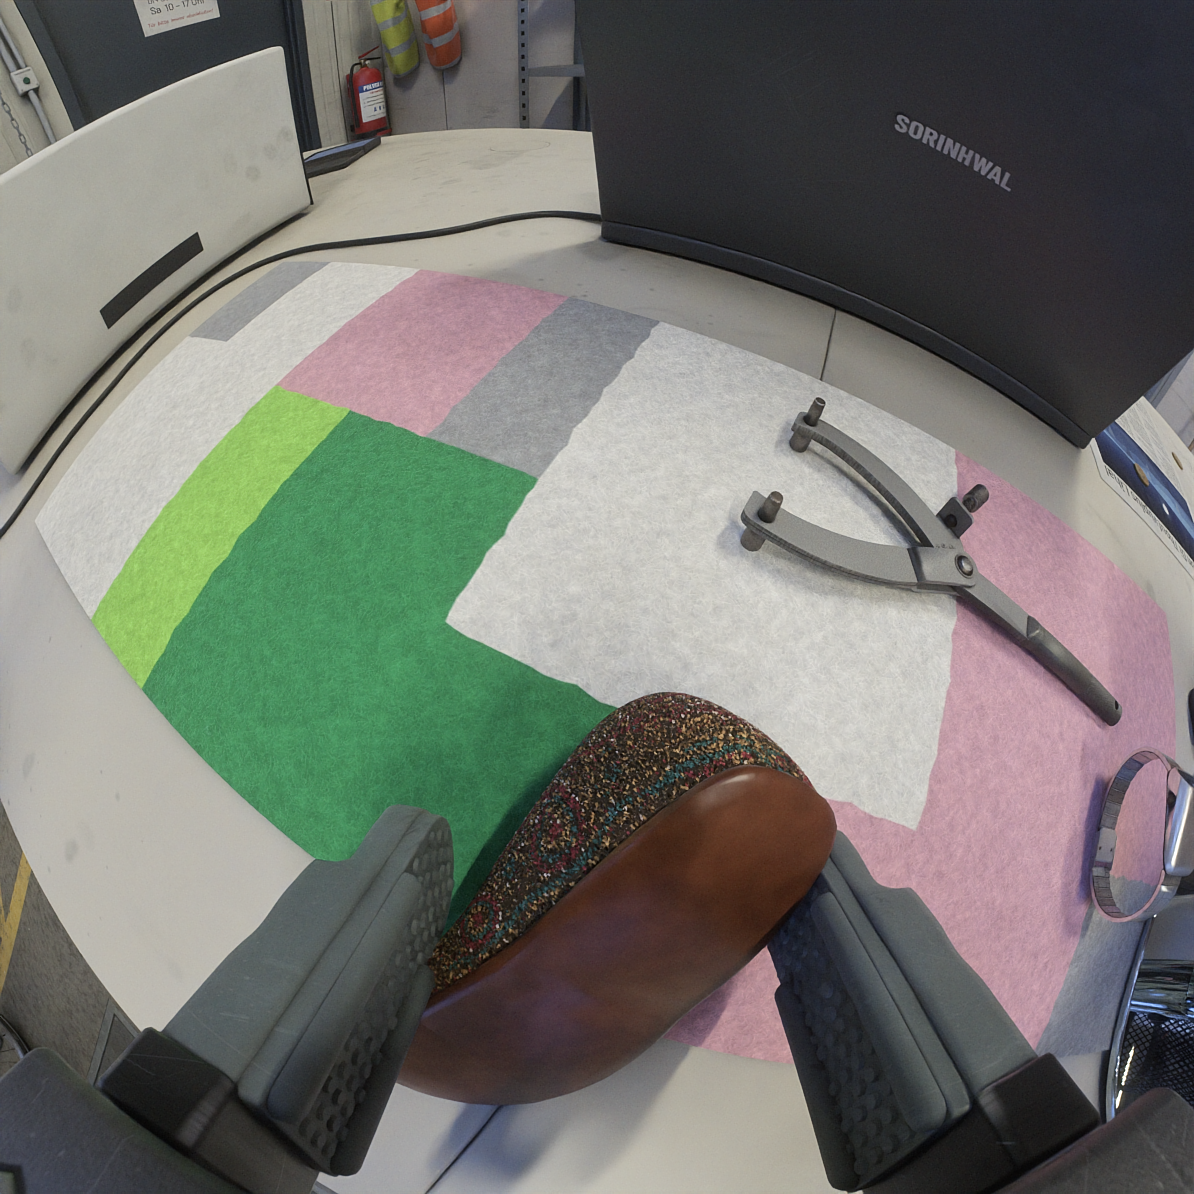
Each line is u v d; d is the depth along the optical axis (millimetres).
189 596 139
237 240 276
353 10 805
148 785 110
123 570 144
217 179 215
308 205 318
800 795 64
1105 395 153
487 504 157
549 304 215
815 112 126
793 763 73
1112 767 108
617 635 137
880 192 150
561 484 161
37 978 360
